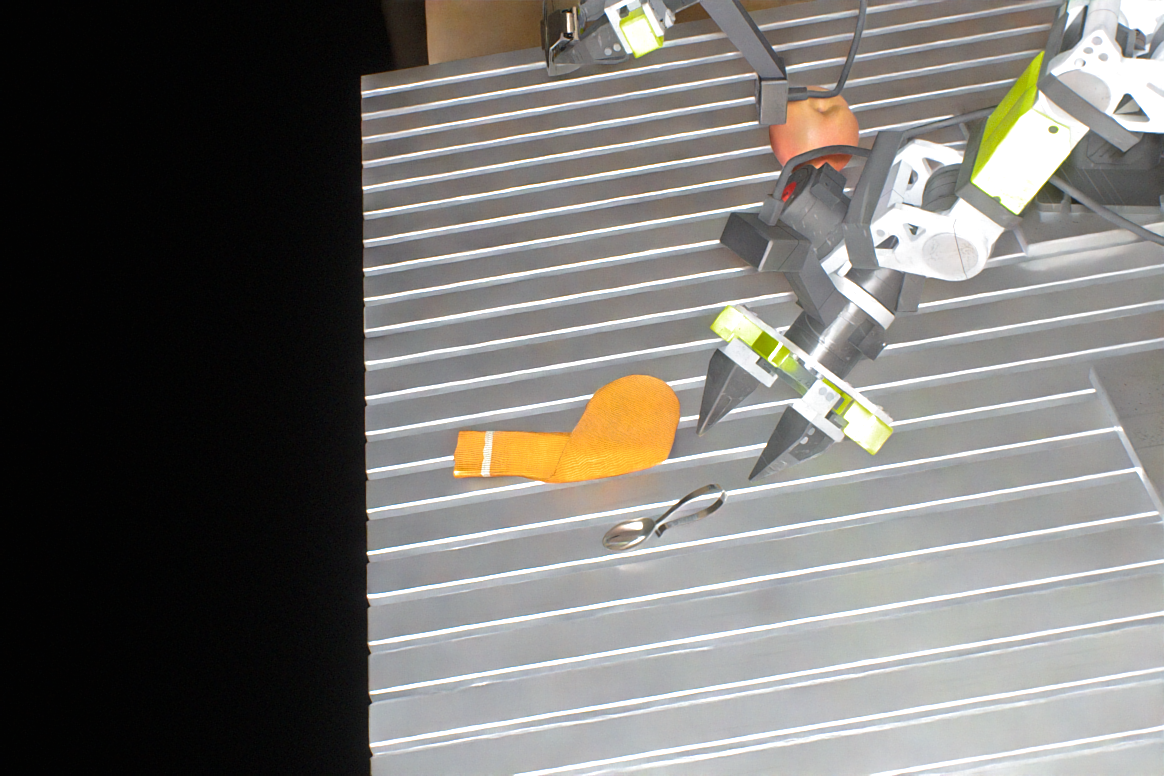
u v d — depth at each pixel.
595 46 1.184
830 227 1.061
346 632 1.298
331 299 1.498
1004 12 1.561
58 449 0.686
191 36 1.079
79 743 0.655
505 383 1.248
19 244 0.679
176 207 0.962
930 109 1.448
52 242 0.722
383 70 2.321
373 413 1.241
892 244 1.063
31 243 0.694
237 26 1.250
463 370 1.265
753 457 1.158
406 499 1.169
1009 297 1.261
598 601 1.077
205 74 1.104
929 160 1.392
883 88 1.482
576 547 1.115
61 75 0.776
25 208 0.694
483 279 1.347
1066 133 0.932
